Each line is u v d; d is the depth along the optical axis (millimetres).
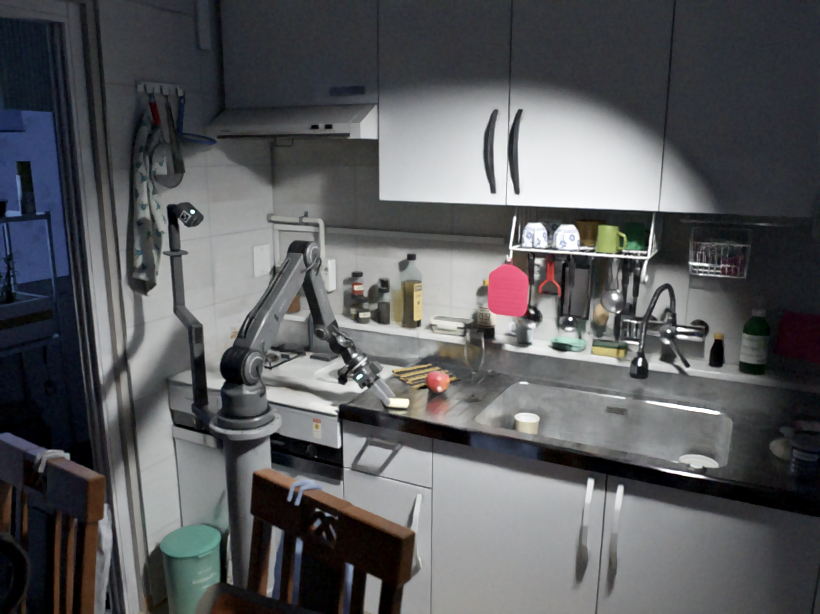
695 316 2087
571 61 1828
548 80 1866
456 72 1982
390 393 2027
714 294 2049
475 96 1970
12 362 3337
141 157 2080
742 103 1661
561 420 2188
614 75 1785
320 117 2146
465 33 1947
